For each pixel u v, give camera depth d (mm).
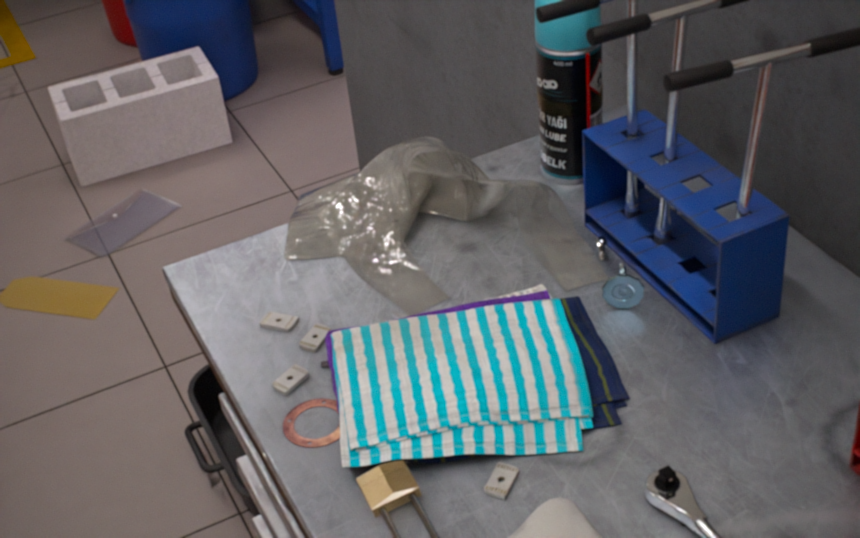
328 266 1228
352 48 2266
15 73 3612
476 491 979
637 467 983
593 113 1258
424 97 2018
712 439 999
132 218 2959
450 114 1940
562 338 1061
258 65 3513
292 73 3457
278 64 3507
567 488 972
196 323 1177
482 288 1179
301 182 3016
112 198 3037
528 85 1651
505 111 1747
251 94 3384
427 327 1079
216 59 3282
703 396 1039
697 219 1049
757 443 992
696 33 1256
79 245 2890
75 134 3010
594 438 1012
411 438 999
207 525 2177
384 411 1014
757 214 1047
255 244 1269
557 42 1205
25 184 3124
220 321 1176
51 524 2212
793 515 931
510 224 1256
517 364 1036
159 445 2345
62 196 3064
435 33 1882
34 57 3680
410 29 1971
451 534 947
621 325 1119
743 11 1173
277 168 3076
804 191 1183
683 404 1033
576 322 1105
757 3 1150
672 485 943
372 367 1054
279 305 1187
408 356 1057
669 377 1060
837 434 991
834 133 1113
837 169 1127
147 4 3173
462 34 1791
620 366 1077
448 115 1949
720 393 1040
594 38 1002
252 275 1228
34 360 2576
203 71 3111
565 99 1241
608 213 1220
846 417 1005
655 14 1023
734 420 1014
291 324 1155
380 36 2109
